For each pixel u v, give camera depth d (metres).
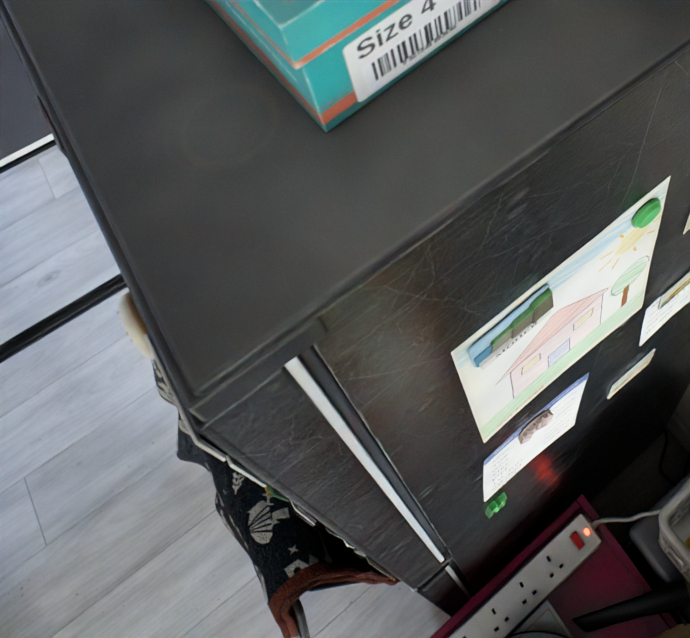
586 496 1.835
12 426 2.191
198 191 0.411
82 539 2.015
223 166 0.420
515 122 0.431
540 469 1.130
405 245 0.391
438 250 0.422
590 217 0.553
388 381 0.499
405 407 0.554
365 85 0.431
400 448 0.610
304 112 0.440
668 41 0.463
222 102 0.447
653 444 2.106
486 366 0.592
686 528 1.461
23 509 2.062
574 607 1.408
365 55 0.416
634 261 0.710
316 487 0.541
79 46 0.476
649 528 1.467
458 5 0.451
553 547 1.435
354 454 0.558
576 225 0.544
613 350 0.918
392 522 0.751
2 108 1.599
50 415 2.206
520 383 0.725
